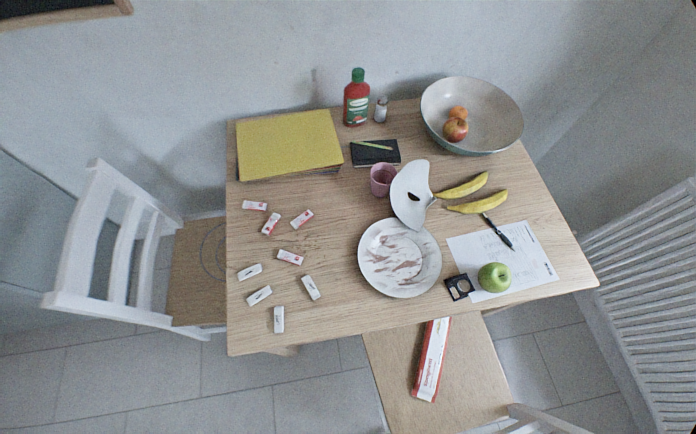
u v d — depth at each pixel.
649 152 1.047
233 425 1.202
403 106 0.988
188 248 1.065
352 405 1.240
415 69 0.939
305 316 0.684
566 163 1.407
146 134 0.983
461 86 0.942
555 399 1.254
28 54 0.701
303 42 0.801
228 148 0.899
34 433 1.173
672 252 0.950
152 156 1.076
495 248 0.764
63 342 1.332
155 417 1.210
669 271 0.971
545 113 1.239
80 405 1.223
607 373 1.300
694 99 0.889
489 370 0.899
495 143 0.882
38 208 1.012
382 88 0.985
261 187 0.838
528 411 0.772
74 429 1.185
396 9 0.763
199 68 0.814
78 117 0.879
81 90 0.807
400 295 0.689
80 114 0.872
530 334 1.373
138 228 1.467
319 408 1.234
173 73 0.813
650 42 0.985
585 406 1.242
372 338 0.938
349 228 0.785
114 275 0.778
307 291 0.710
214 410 1.225
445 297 0.706
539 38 0.909
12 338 1.335
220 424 1.203
